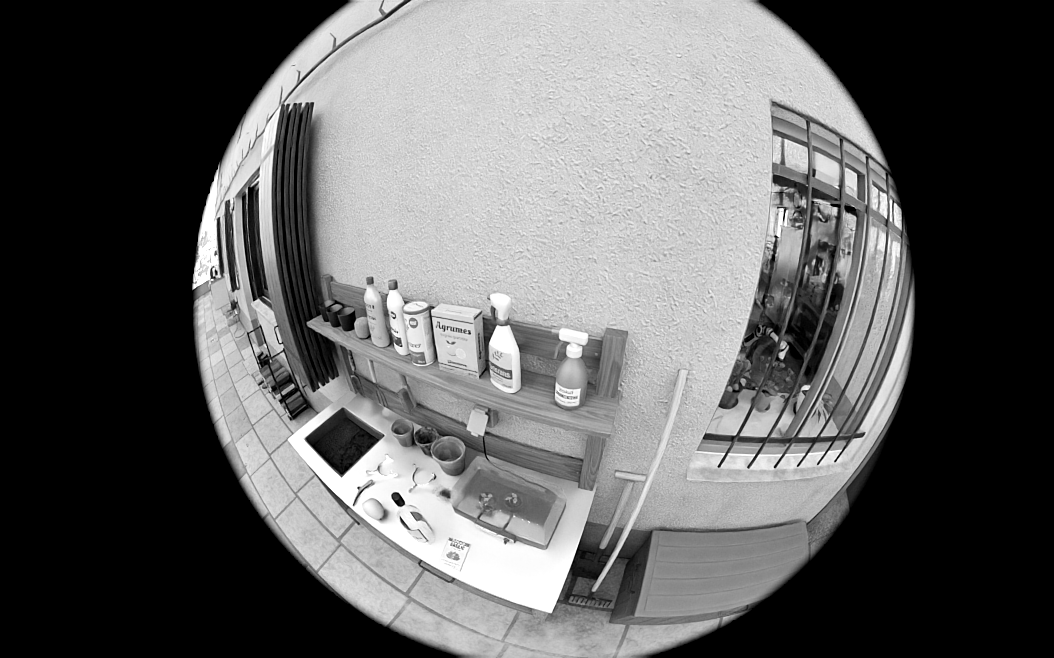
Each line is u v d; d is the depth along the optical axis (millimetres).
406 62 665
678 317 709
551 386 825
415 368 848
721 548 807
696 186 588
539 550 711
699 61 459
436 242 862
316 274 1197
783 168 515
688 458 848
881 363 577
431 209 828
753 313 5041
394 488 854
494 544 717
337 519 1143
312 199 1035
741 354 1875
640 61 509
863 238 492
